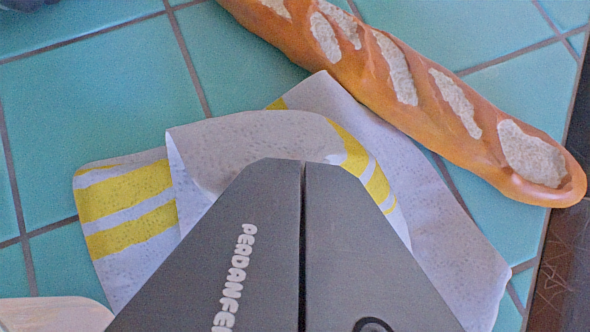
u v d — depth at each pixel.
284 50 0.213
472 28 0.231
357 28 0.200
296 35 0.203
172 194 0.188
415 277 0.078
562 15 0.234
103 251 0.187
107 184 0.189
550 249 0.190
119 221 0.189
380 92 0.192
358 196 0.096
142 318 0.064
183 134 0.119
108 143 0.207
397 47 0.197
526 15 0.234
